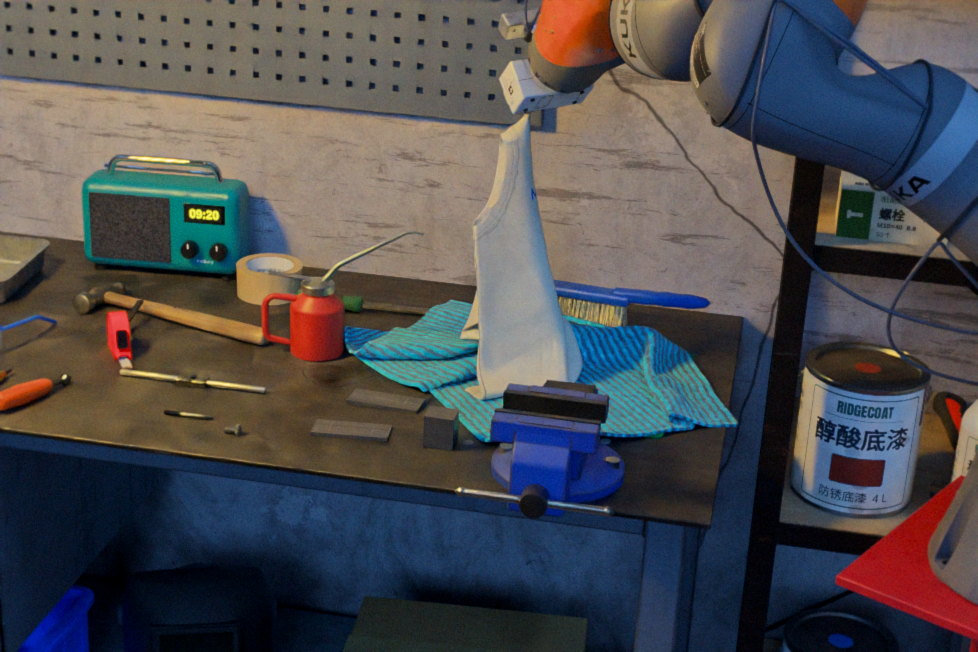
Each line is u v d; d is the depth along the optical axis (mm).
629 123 2510
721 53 1582
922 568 1814
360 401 2215
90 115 2685
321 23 2526
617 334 2376
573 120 2526
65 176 2735
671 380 2293
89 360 2312
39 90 2687
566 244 2603
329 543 2897
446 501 2053
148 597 2487
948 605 1744
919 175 1609
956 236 1635
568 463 1870
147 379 2261
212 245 2584
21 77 2685
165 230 2587
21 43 2639
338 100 2567
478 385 2282
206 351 2360
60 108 2691
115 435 2098
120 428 2117
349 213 2658
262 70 2574
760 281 2561
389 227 2653
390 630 2502
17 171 2750
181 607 2468
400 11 2495
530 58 2058
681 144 2506
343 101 2566
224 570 2562
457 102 2529
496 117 2526
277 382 2272
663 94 2483
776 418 2155
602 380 2309
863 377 2210
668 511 1977
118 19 2591
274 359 2345
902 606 1749
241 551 2941
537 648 2475
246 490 2891
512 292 2251
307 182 2652
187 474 2904
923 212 1645
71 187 2741
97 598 2915
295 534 2905
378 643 2467
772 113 1587
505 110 2519
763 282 2561
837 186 2300
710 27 1599
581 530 2787
